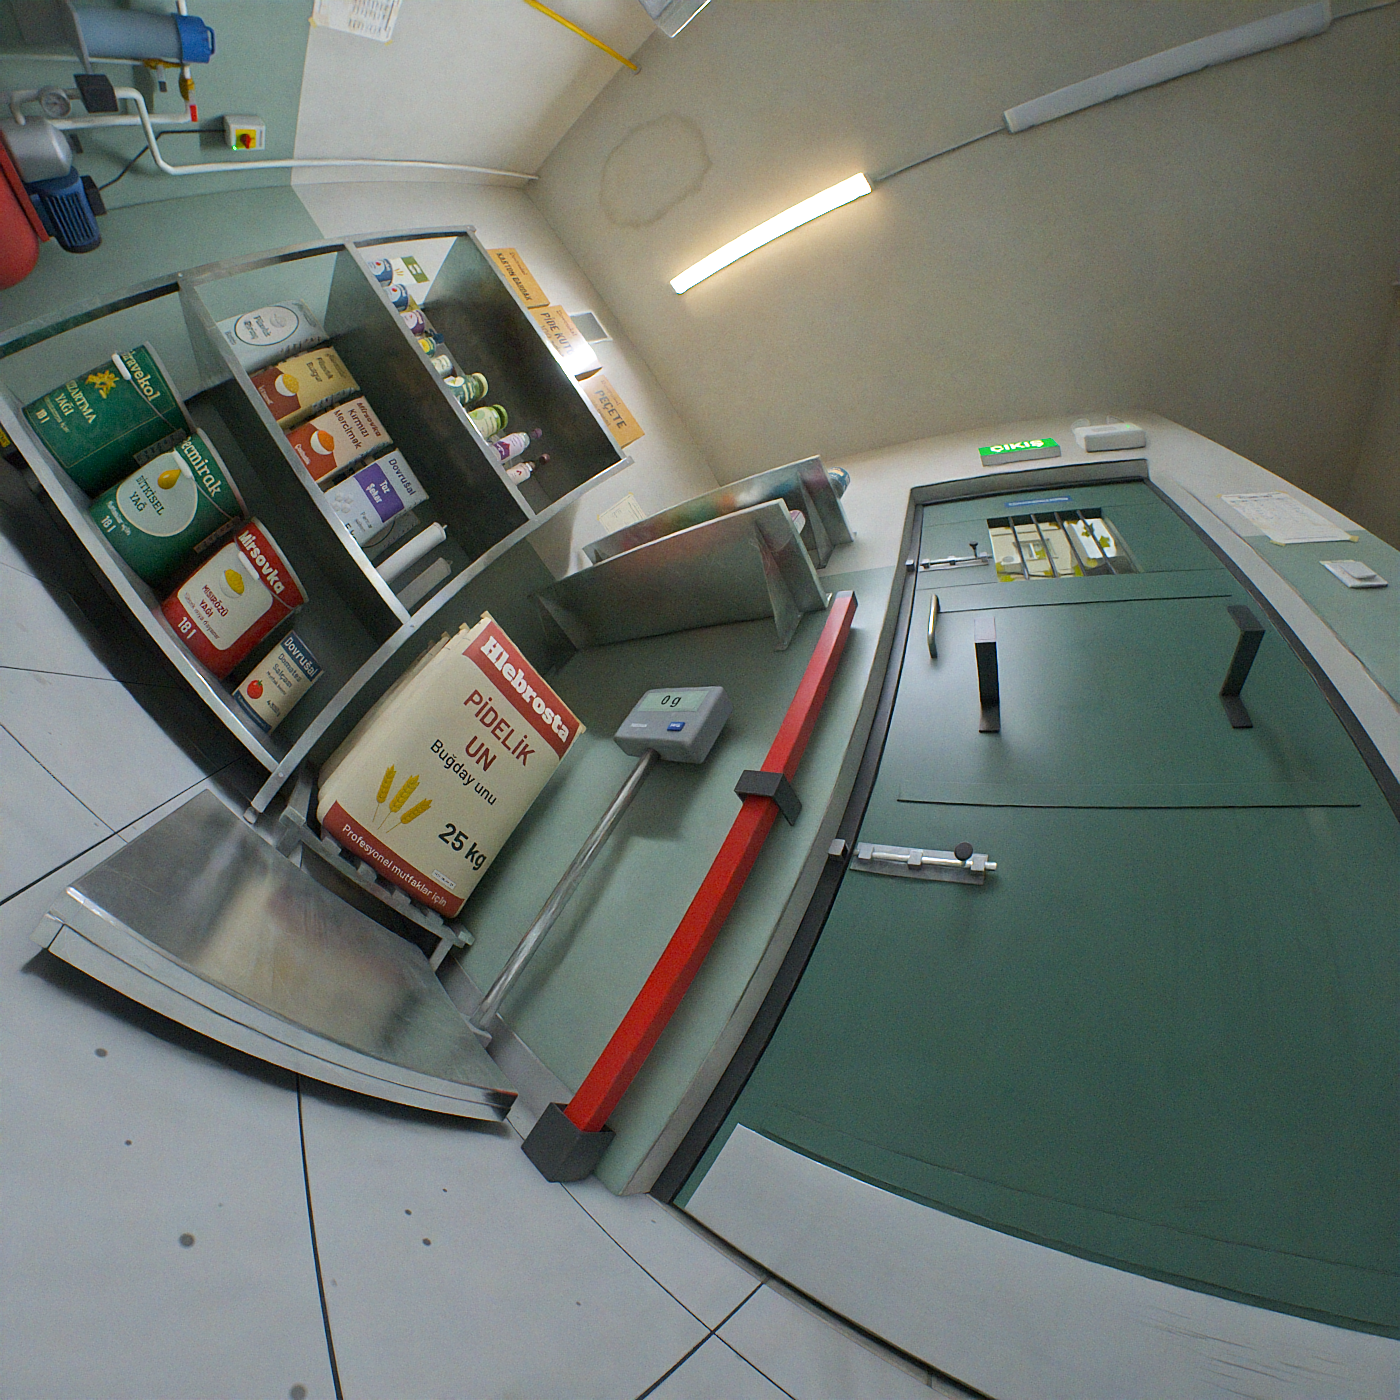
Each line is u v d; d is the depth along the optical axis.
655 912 0.632
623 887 0.703
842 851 0.633
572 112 0.821
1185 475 0.588
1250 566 0.378
